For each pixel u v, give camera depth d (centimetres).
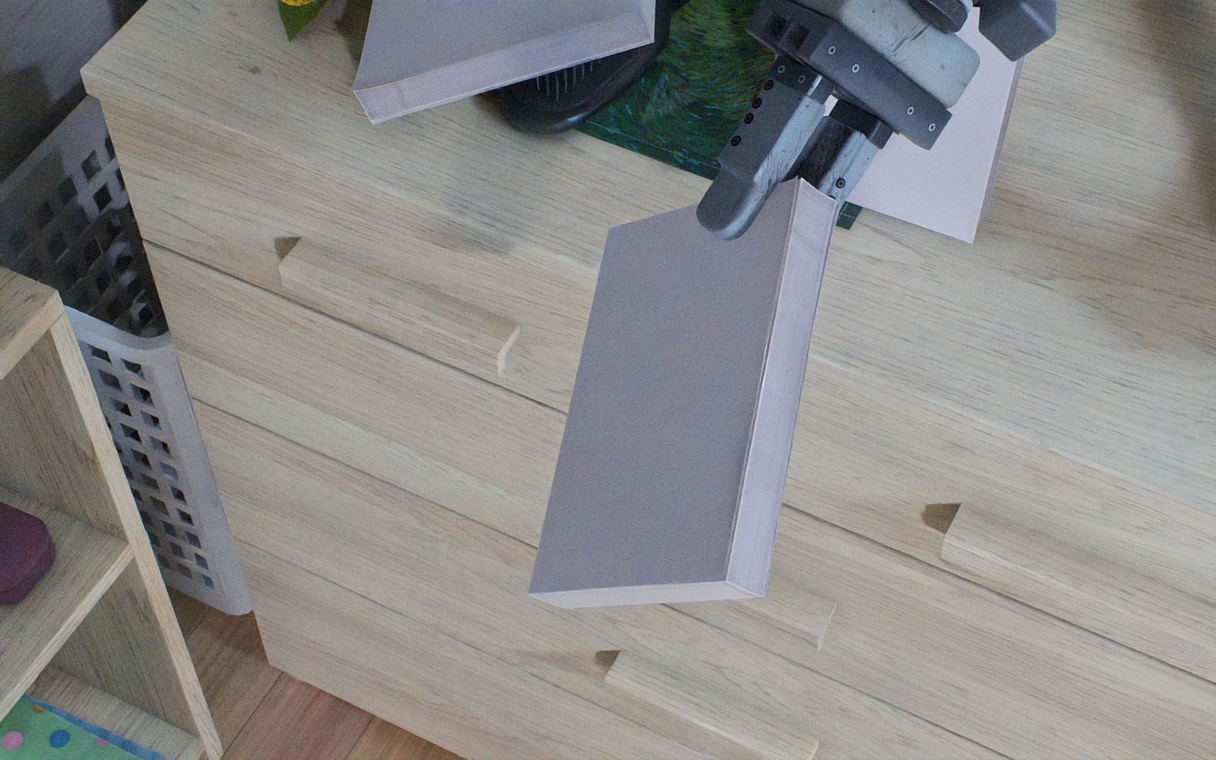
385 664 180.0
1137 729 129.2
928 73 91.9
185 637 201.8
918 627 133.0
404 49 126.8
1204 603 116.0
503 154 127.1
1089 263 120.5
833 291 119.6
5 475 164.3
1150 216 122.6
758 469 86.2
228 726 195.6
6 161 181.1
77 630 182.8
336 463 156.4
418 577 164.0
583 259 121.5
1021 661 130.0
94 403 149.6
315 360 146.2
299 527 168.0
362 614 174.6
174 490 212.4
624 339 95.1
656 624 150.2
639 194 124.7
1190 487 110.4
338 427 152.0
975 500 119.9
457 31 125.9
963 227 120.8
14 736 187.7
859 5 88.0
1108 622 117.2
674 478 88.6
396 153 127.3
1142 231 121.9
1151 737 129.1
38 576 159.3
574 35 121.7
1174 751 129.0
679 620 148.1
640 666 155.0
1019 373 115.5
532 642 162.5
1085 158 125.7
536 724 173.6
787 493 129.0
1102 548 117.3
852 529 128.4
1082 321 117.7
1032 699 132.6
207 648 201.0
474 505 150.5
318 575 173.7
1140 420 113.3
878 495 124.3
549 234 122.8
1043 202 123.5
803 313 89.3
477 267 127.5
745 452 85.7
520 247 122.9
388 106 126.2
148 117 132.6
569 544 92.4
